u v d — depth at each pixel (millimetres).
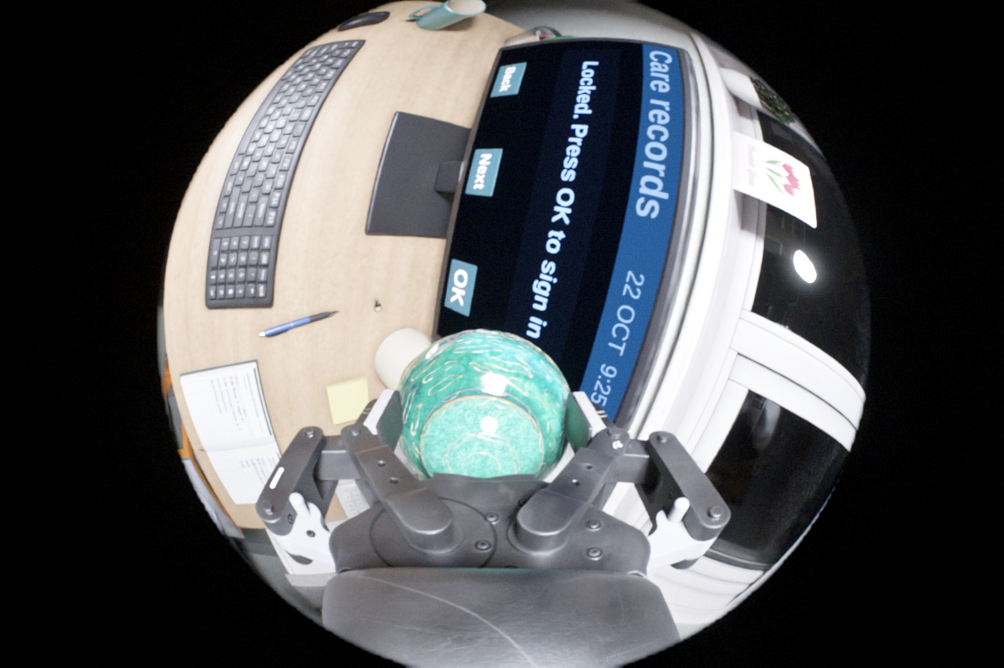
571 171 292
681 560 66
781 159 239
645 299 270
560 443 162
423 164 443
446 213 510
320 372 458
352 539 58
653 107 224
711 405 502
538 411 155
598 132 265
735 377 485
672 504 83
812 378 343
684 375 375
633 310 278
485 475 131
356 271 451
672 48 172
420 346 498
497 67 318
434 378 153
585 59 246
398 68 327
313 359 442
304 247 374
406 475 82
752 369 460
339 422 500
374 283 480
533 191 321
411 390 156
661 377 428
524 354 163
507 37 404
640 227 262
